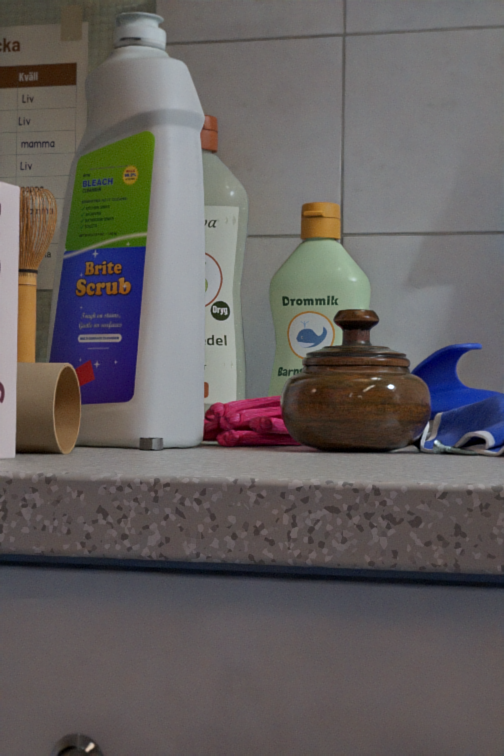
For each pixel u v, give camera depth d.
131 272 0.870
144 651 0.563
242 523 0.534
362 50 1.152
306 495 0.528
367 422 0.830
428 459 0.754
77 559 0.593
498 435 0.821
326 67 1.159
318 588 0.546
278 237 1.168
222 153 1.180
